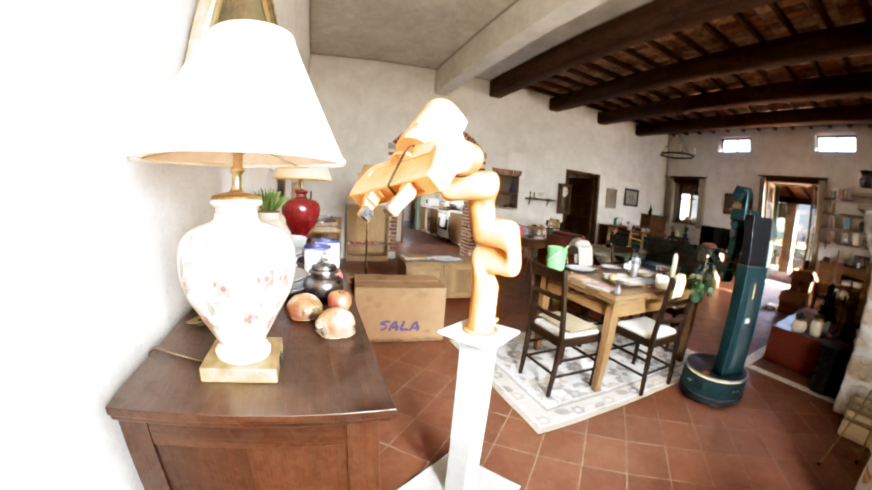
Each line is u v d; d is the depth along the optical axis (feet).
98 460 1.092
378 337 9.770
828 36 6.950
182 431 1.438
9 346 0.690
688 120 23.086
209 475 1.533
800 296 11.998
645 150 29.399
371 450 1.831
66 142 1.033
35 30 0.686
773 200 21.104
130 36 1.387
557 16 10.441
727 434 5.106
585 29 13.741
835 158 15.105
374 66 20.428
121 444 1.341
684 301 6.923
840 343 5.524
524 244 18.447
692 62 13.297
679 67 14.082
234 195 1.725
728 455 4.504
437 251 26.671
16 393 0.682
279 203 4.363
